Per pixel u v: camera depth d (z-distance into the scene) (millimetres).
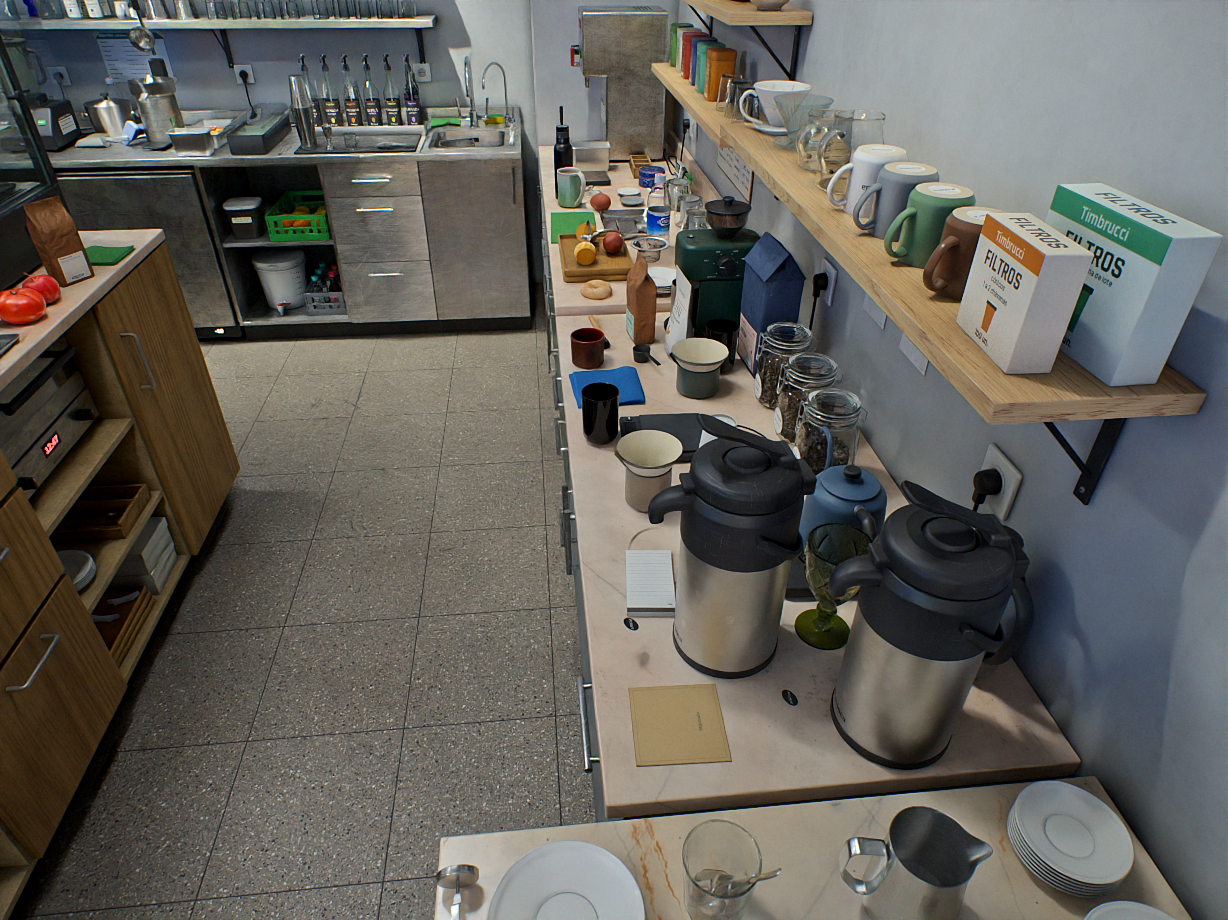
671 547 1300
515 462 3060
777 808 900
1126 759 902
